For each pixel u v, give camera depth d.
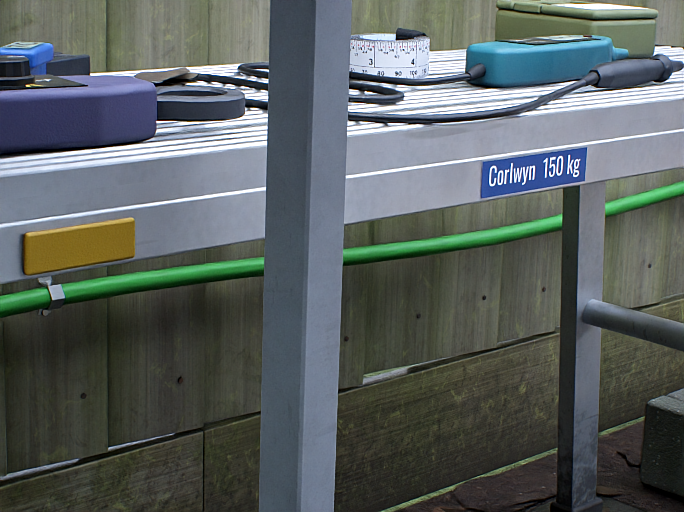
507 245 1.593
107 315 1.242
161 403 1.295
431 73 1.086
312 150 0.653
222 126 0.803
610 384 1.767
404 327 1.498
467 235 1.500
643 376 1.814
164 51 1.221
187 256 1.279
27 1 1.127
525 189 0.892
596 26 1.186
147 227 0.700
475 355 1.580
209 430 1.333
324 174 0.663
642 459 1.616
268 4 1.286
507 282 1.606
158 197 0.703
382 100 0.903
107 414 1.251
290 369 0.682
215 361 1.335
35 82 0.709
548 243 1.632
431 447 1.557
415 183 0.824
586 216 1.383
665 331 1.349
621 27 1.203
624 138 0.954
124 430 1.278
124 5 1.190
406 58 1.016
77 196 0.671
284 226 0.669
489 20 1.492
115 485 1.270
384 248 1.417
